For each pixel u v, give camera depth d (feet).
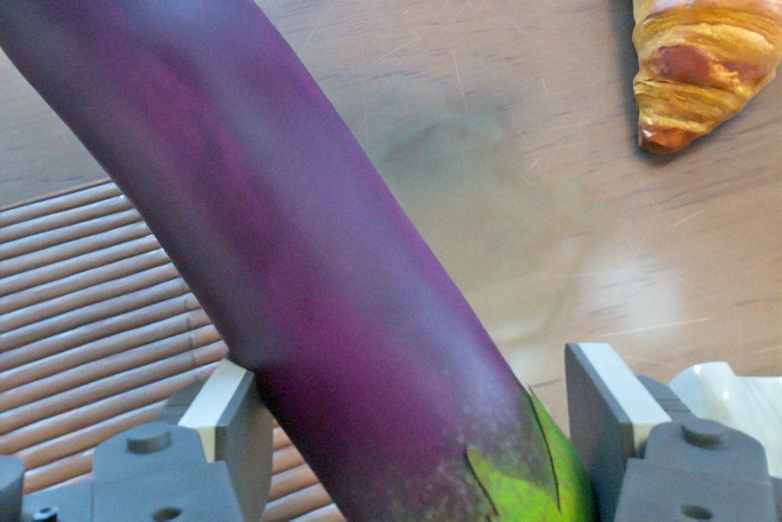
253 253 0.424
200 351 0.847
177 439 0.345
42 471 0.794
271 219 0.428
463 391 0.404
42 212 0.921
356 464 0.397
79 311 0.867
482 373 0.415
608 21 1.077
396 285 0.423
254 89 0.462
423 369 0.404
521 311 0.878
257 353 0.423
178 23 0.474
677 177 0.963
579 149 0.979
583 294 0.890
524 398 0.424
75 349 0.848
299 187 0.436
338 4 1.084
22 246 0.902
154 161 0.451
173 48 0.465
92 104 0.470
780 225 0.937
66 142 0.974
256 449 0.430
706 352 0.864
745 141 0.990
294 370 0.411
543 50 1.051
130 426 0.812
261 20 0.511
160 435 0.337
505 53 1.048
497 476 0.385
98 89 0.467
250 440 0.415
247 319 0.424
